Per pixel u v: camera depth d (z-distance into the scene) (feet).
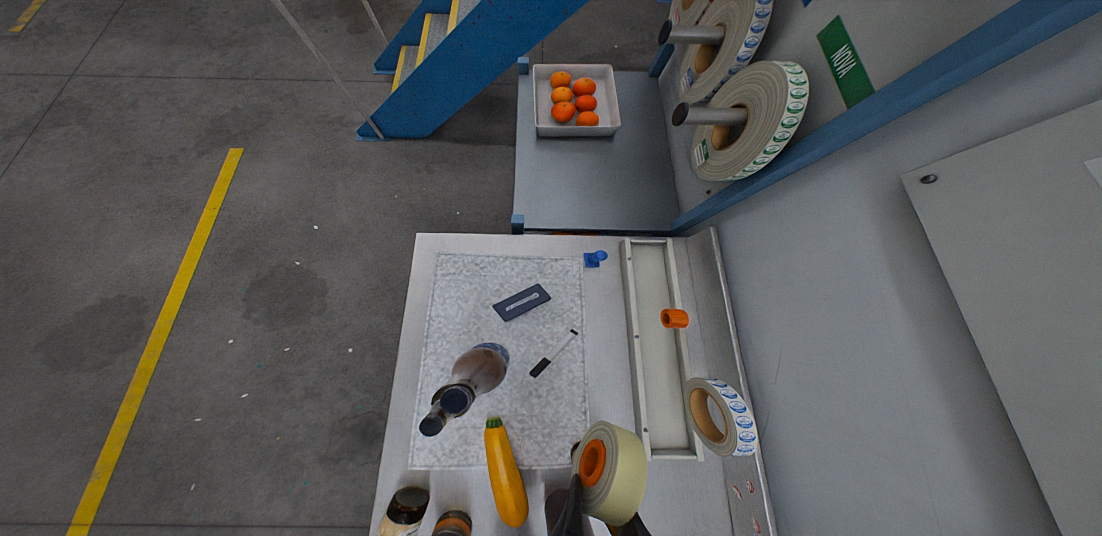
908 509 0.964
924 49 0.853
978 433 0.822
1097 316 0.629
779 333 1.465
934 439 0.908
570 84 2.696
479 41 3.792
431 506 1.616
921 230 0.951
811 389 1.296
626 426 1.753
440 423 1.111
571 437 1.719
